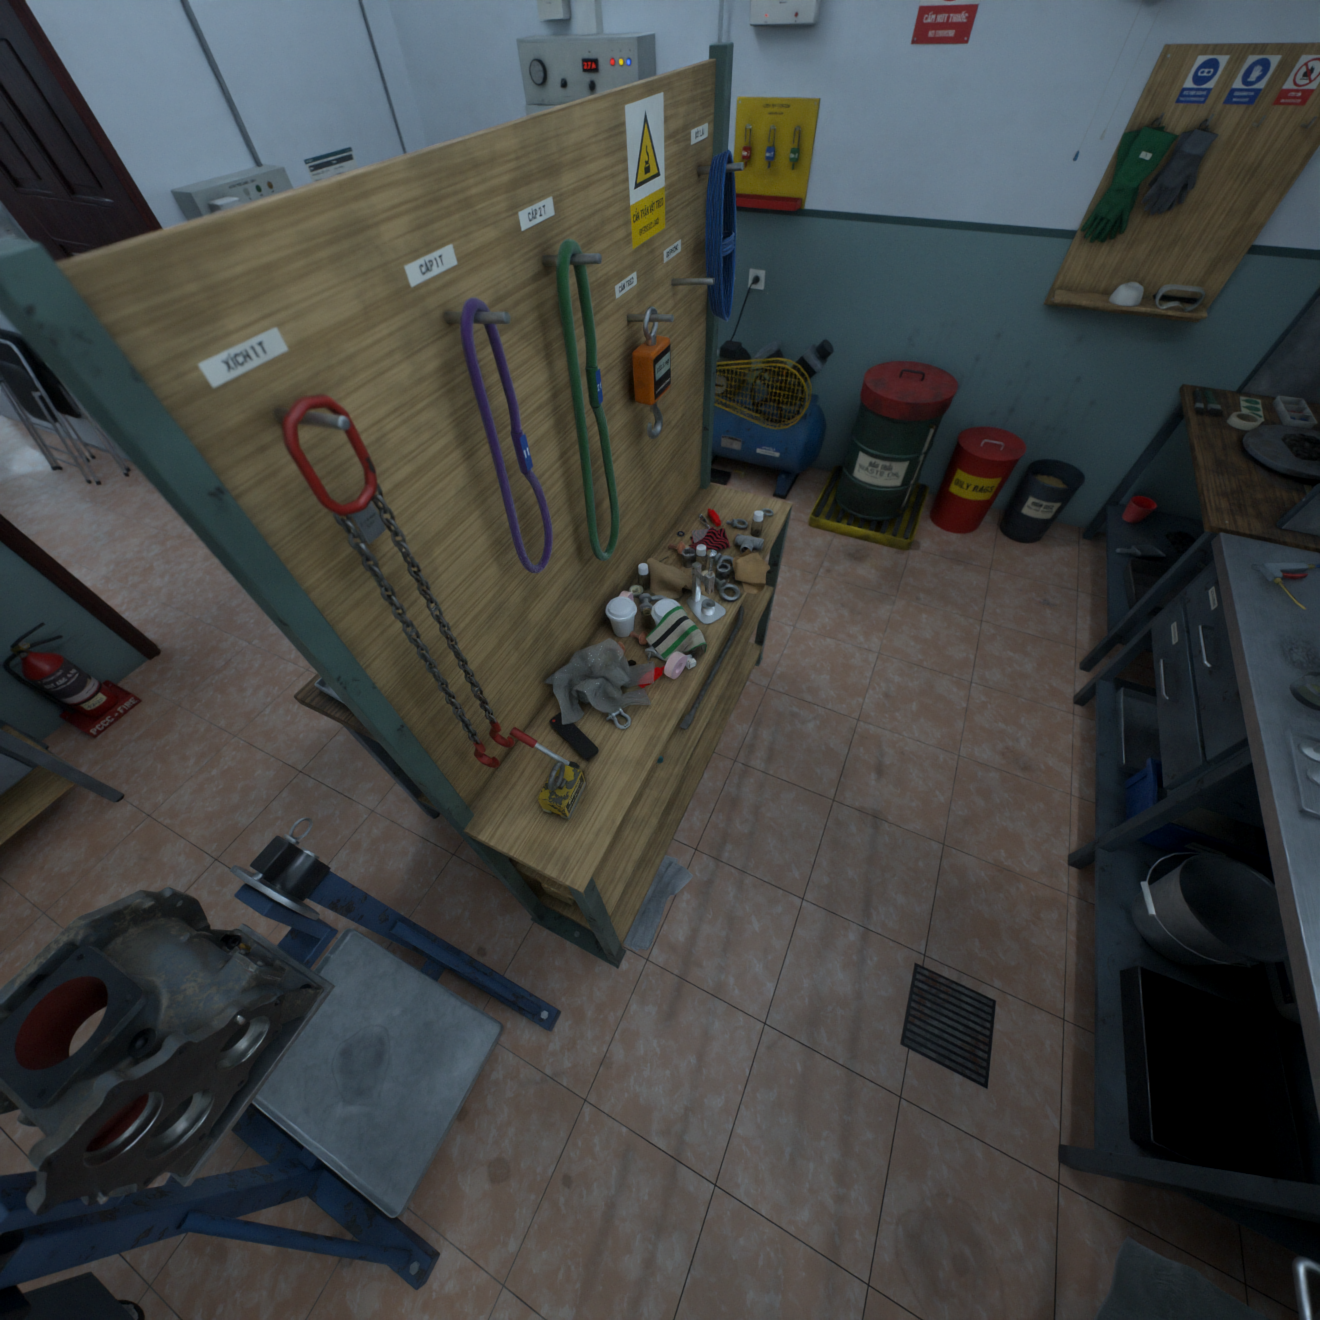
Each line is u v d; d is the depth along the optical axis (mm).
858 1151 1477
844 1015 1667
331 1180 1436
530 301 867
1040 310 2423
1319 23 1660
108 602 2926
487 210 738
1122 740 1971
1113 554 2553
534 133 766
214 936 1002
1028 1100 1529
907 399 2474
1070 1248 1353
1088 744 2197
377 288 636
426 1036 1562
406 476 762
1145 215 2078
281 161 2482
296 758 2292
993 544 2950
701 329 1489
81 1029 1718
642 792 1607
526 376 917
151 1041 784
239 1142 1536
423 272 682
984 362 2653
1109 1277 1321
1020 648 2509
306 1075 1517
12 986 811
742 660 2349
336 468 664
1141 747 1981
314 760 2283
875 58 2101
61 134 1499
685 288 1326
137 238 451
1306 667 1362
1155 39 1804
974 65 2008
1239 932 1530
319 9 2423
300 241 549
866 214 2447
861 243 2529
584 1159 1487
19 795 2011
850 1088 1559
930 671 2448
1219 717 1426
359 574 746
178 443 495
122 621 2497
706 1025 1664
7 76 1439
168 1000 858
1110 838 1726
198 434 525
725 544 1704
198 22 2099
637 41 2241
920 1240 1371
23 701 2295
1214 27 1741
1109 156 2024
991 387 2715
